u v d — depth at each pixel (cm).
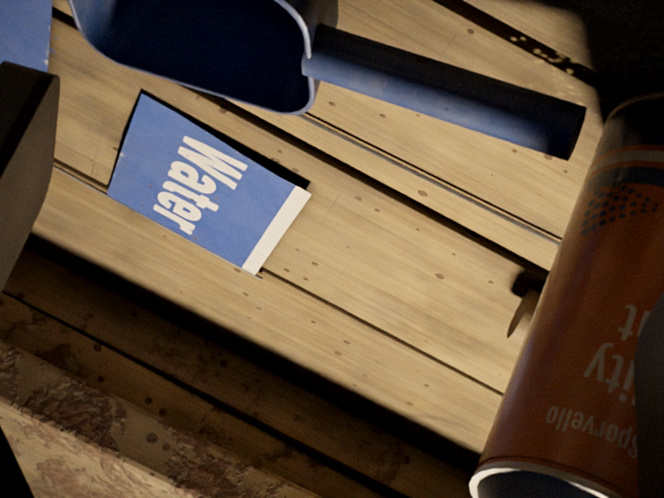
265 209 68.9
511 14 49.5
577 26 48.6
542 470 41.2
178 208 72.9
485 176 58.9
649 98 49.5
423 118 57.1
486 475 43.1
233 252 74.8
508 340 70.7
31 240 86.2
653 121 48.5
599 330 43.7
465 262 65.7
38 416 79.1
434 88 47.5
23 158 15.2
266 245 72.4
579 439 41.5
